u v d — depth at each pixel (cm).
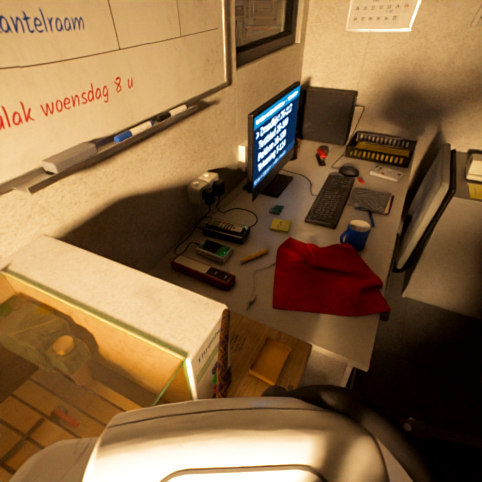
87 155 72.7
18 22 59.8
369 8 172.3
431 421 145.5
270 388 9.9
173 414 7.5
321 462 6.7
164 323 47.5
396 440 6.6
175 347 44.3
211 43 110.2
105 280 54.5
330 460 6.8
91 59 72.6
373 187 159.5
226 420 7.2
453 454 136.9
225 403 7.8
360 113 202.7
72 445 17.4
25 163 66.0
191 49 101.8
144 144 96.3
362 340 92.1
